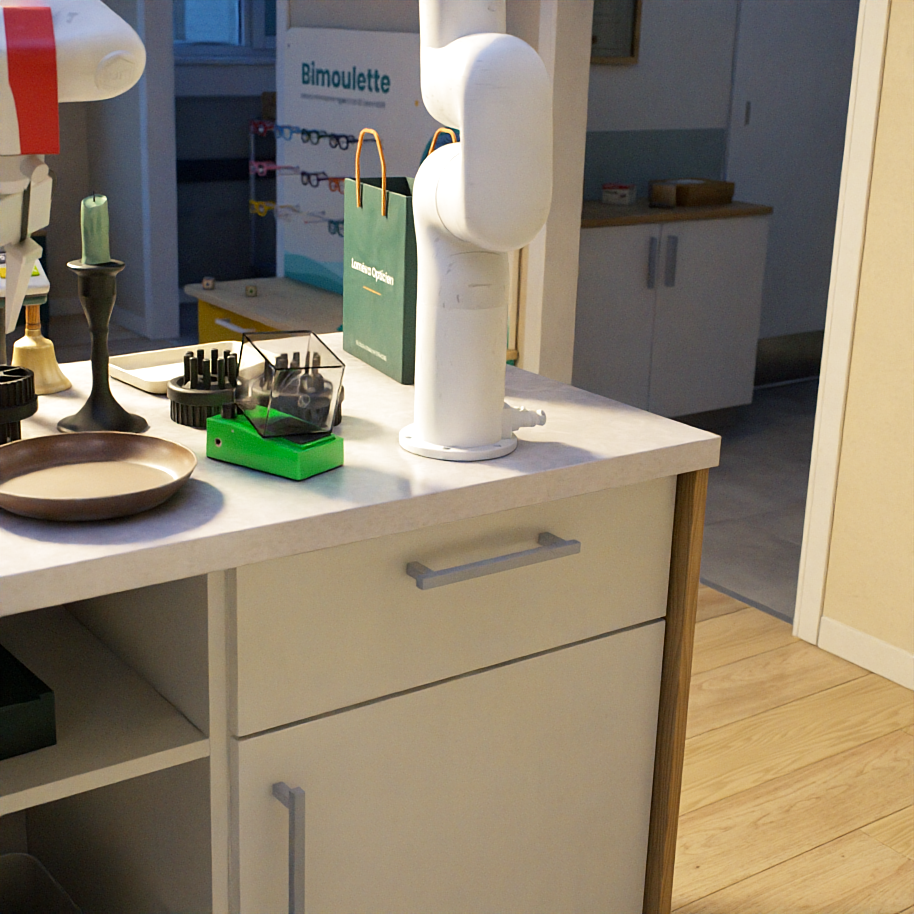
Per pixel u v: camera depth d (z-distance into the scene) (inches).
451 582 55.86
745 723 115.64
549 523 60.52
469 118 52.64
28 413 57.83
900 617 122.74
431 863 61.40
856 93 118.53
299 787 54.45
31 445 55.61
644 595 65.03
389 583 56.32
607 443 61.64
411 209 67.90
